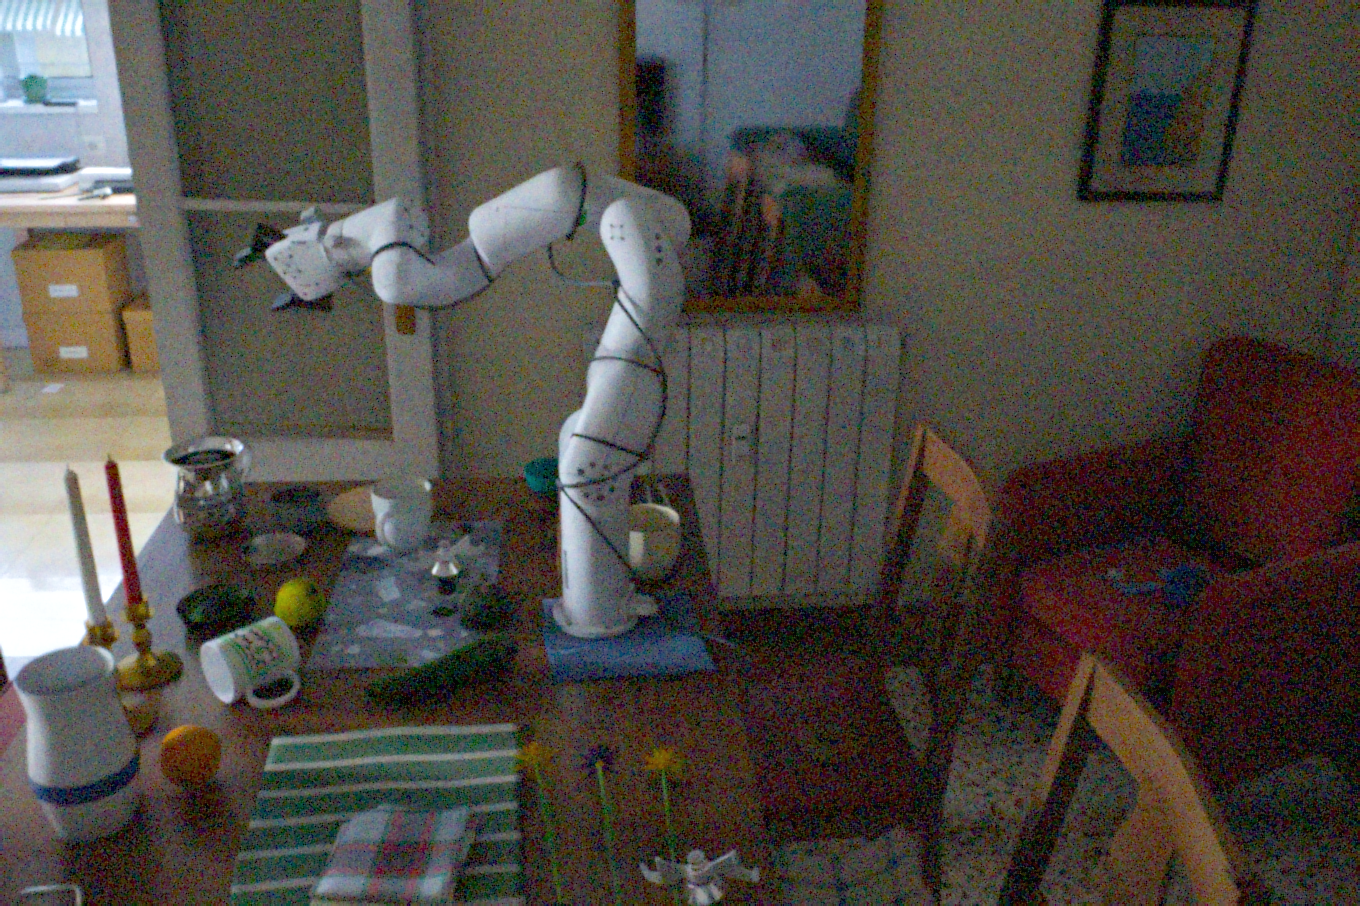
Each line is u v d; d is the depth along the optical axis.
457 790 1.420
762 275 2.772
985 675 3.023
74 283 4.744
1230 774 2.356
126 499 3.842
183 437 2.747
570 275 2.759
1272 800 2.597
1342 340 2.917
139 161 2.509
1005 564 1.752
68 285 4.743
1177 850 1.251
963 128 2.703
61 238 4.793
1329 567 2.308
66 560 3.471
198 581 1.857
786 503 2.916
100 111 4.844
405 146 2.467
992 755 2.730
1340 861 2.425
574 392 2.868
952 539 1.972
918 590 3.156
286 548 1.952
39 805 1.380
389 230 1.688
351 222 1.722
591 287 2.774
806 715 2.078
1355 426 2.420
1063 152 2.742
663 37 2.553
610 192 1.665
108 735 1.303
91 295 4.769
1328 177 2.816
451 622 1.761
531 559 1.942
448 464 2.782
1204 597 2.239
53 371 4.872
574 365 2.842
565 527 1.699
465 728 1.528
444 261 1.751
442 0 2.512
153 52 2.422
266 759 1.468
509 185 2.670
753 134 2.647
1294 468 2.521
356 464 2.749
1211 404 2.752
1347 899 2.327
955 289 2.847
